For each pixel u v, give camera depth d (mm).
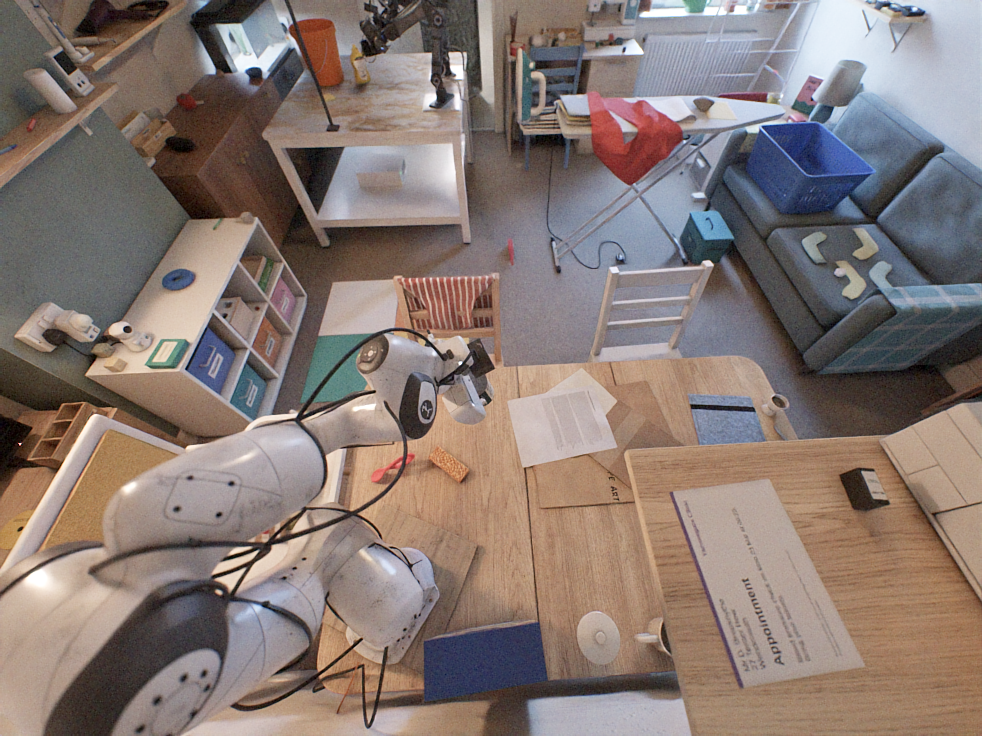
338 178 2764
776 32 3084
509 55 2745
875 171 1969
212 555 339
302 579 483
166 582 305
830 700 401
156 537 305
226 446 374
